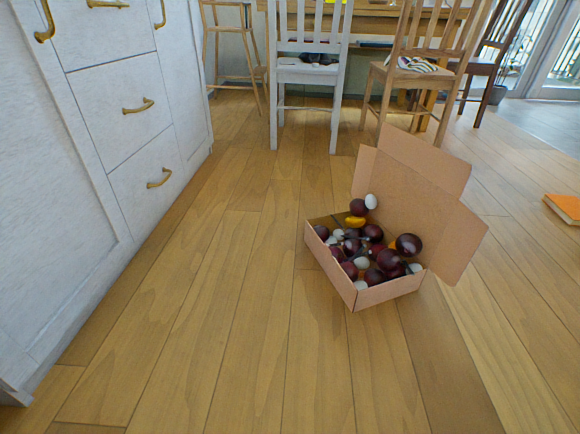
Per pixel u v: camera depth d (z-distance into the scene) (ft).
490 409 2.092
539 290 3.031
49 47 1.929
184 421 1.966
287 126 7.035
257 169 5.092
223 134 6.442
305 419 2.000
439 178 2.448
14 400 1.930
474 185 4.885
